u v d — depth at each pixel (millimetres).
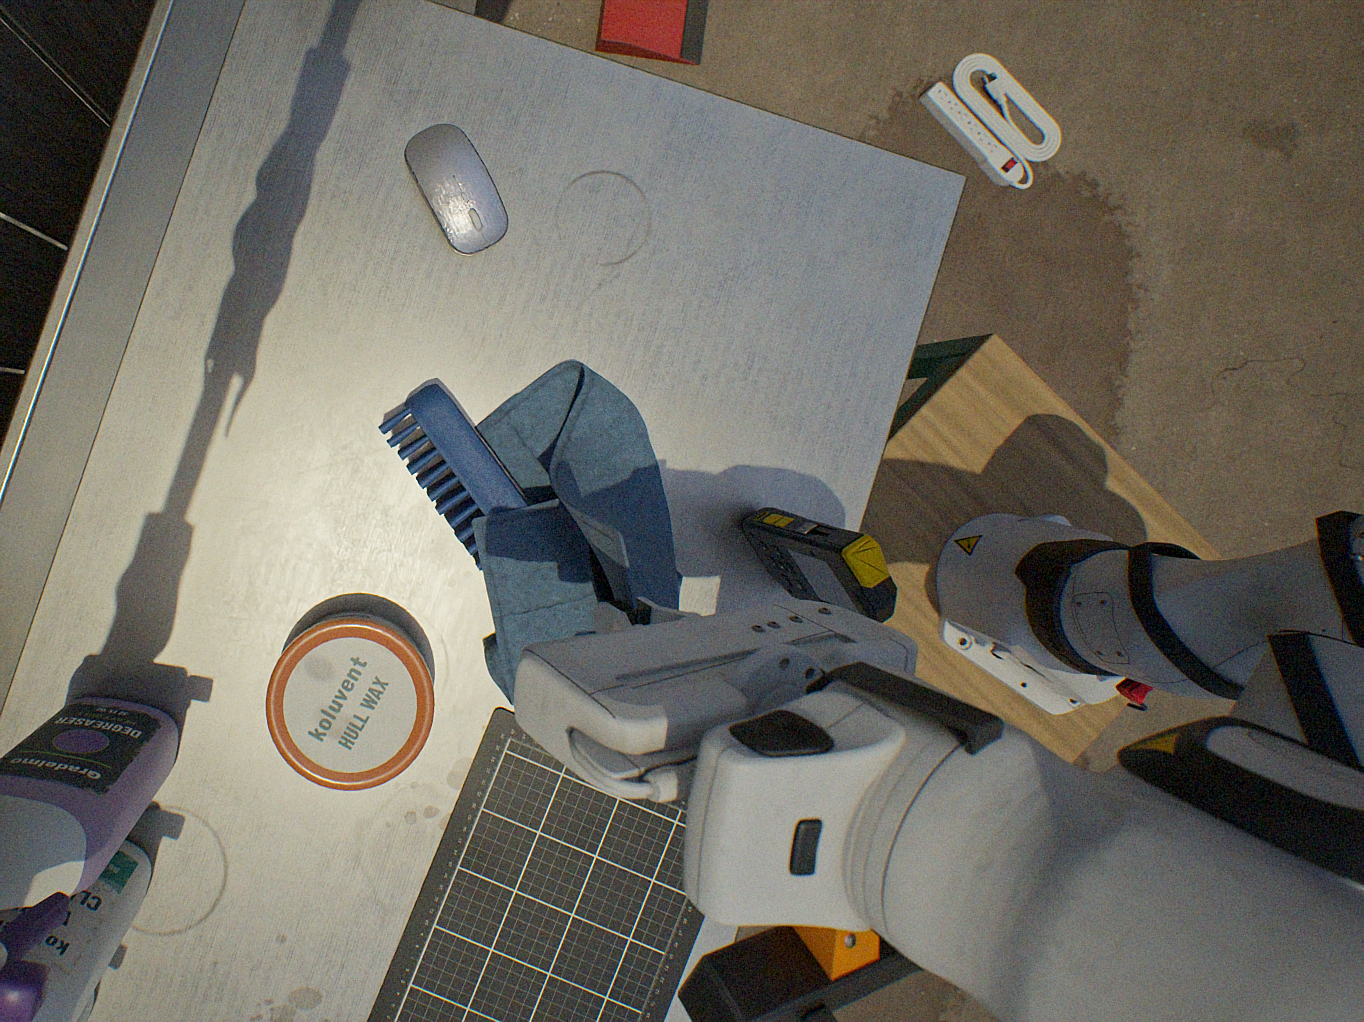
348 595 632
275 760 627
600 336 642
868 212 647
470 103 647
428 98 647
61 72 740
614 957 621
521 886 622
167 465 634
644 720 303
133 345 638
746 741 266
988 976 228
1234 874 202
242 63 646
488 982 619
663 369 641
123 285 592
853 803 262
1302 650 504
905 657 362
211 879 624
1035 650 743
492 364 640
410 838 626
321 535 634
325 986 622
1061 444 841
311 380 638
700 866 267
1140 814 223
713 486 638
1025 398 842
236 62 646
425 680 579
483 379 639
